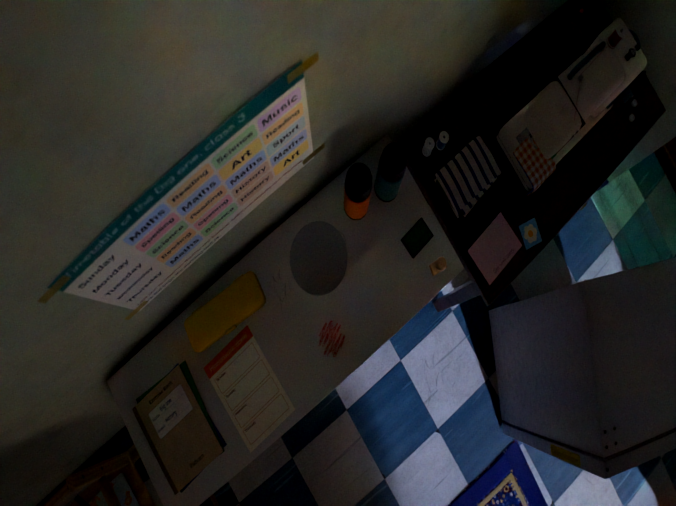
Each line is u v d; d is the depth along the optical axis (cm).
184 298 112.3
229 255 112.6
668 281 117.0
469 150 129.4
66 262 60.6
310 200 117.4
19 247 49.7
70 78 38.5
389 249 115.9
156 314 106.0
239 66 57.8
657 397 111.7
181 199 73.2
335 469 188.1
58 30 33.7
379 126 118.5
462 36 108.1
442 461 189.5
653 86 150.4
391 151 100.0
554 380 137.5
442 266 109.8
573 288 121.5
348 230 116.4
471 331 198.7
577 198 132.2
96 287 72.9
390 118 119.7
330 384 110.3
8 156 38.7
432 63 108.8
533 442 157.0
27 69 33.8
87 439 148.8
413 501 186.5
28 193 44.7
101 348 95.5
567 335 127.0
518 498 187.0
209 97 58.2
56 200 49.5
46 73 35.8
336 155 112.6
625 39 109.4
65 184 48.8
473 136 131.9
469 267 128.0
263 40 57.2
